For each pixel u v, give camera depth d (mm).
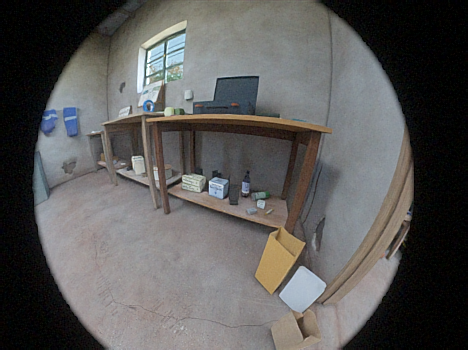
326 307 429
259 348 325
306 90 802
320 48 613
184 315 447
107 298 401
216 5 735
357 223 370
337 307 407
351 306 376
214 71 1035
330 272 456
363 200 359
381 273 456
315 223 808
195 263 723
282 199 1121
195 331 389
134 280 545
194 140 1326
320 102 786
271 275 543
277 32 696
